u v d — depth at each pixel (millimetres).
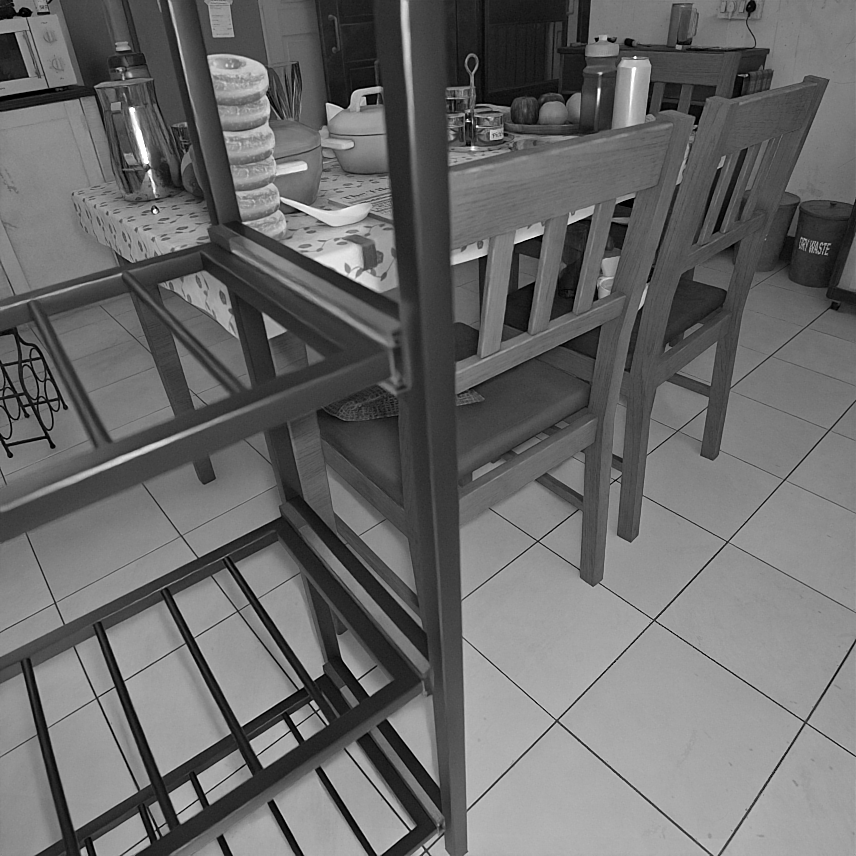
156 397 1971
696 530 1359
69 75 2255
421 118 290
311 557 717
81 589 1315
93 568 1363
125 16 2023
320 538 727
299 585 1295
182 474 1631
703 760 945
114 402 1961
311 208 811
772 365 1923
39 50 2157
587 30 2890
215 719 1052
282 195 883
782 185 1153
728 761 941
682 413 1733
